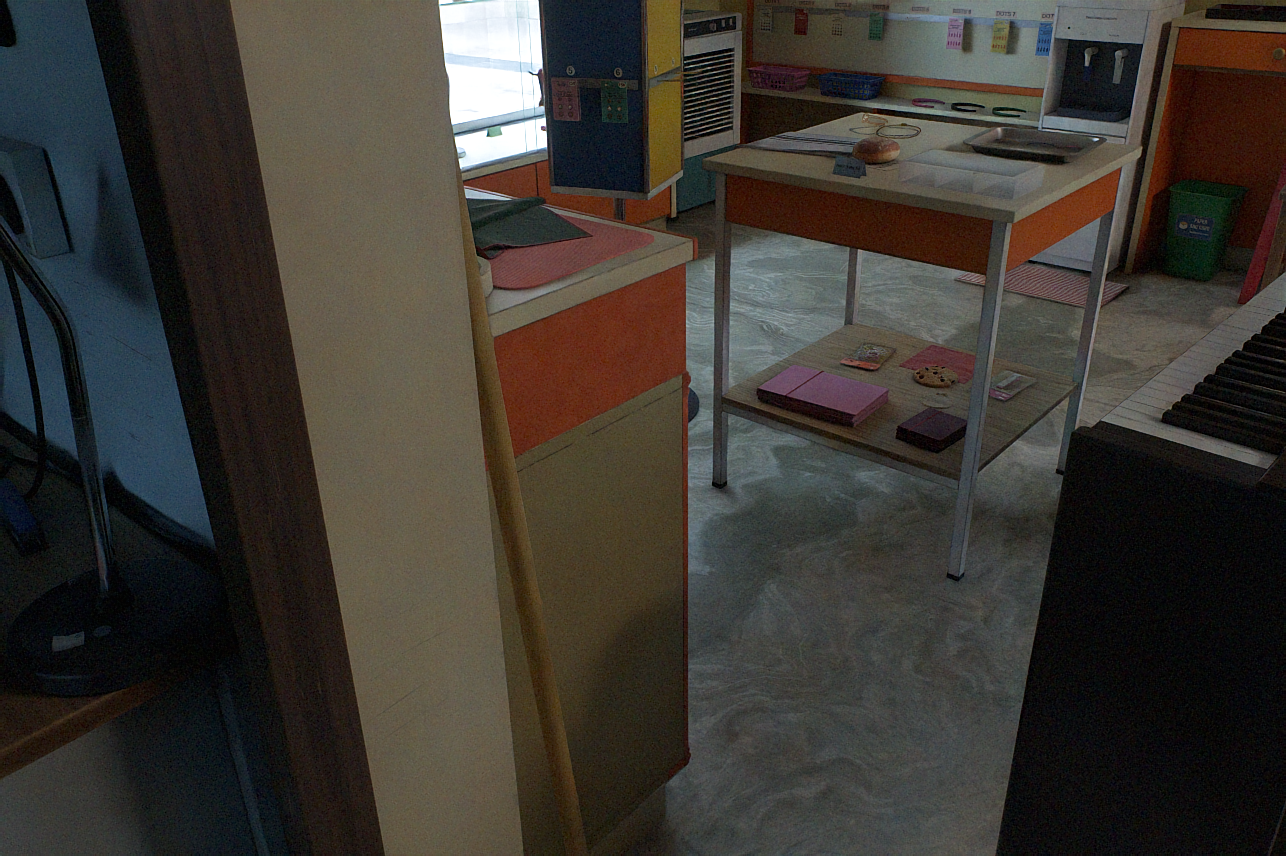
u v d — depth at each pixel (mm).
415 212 748
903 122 2458
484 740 975
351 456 766
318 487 752
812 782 1674
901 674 1898
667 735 1531
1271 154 3630
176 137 599
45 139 846
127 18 562
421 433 811
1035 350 3200
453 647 907
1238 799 1117
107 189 804
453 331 806
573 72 2423
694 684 1885
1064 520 1146
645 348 1237
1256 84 3585
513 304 1055
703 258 4056
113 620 785
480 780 987
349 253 717
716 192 2195
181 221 615
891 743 1746
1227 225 3620
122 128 606
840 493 2468
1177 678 1118
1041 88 4045
